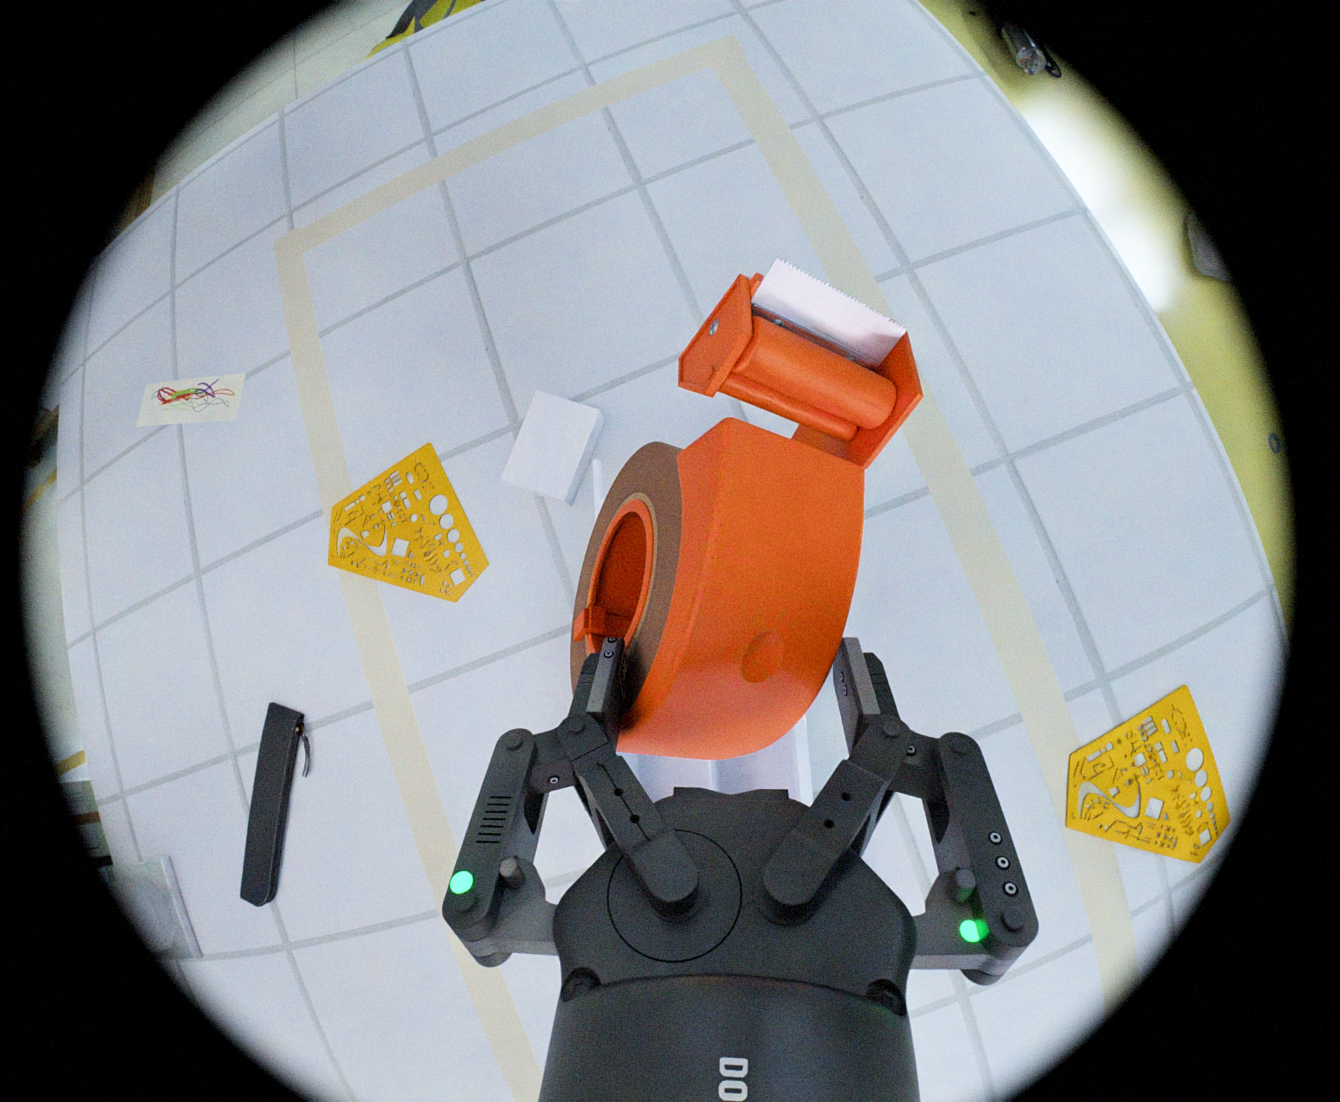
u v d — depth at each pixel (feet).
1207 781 1.312
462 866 0.436
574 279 1.804
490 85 1.996
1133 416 1.488
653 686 0.589
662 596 0.642
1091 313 1.546
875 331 0.607
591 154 1.871
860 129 1.739
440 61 2.064
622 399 1.719
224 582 1.847
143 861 1.731
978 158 1.666
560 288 1.807
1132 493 1.461
